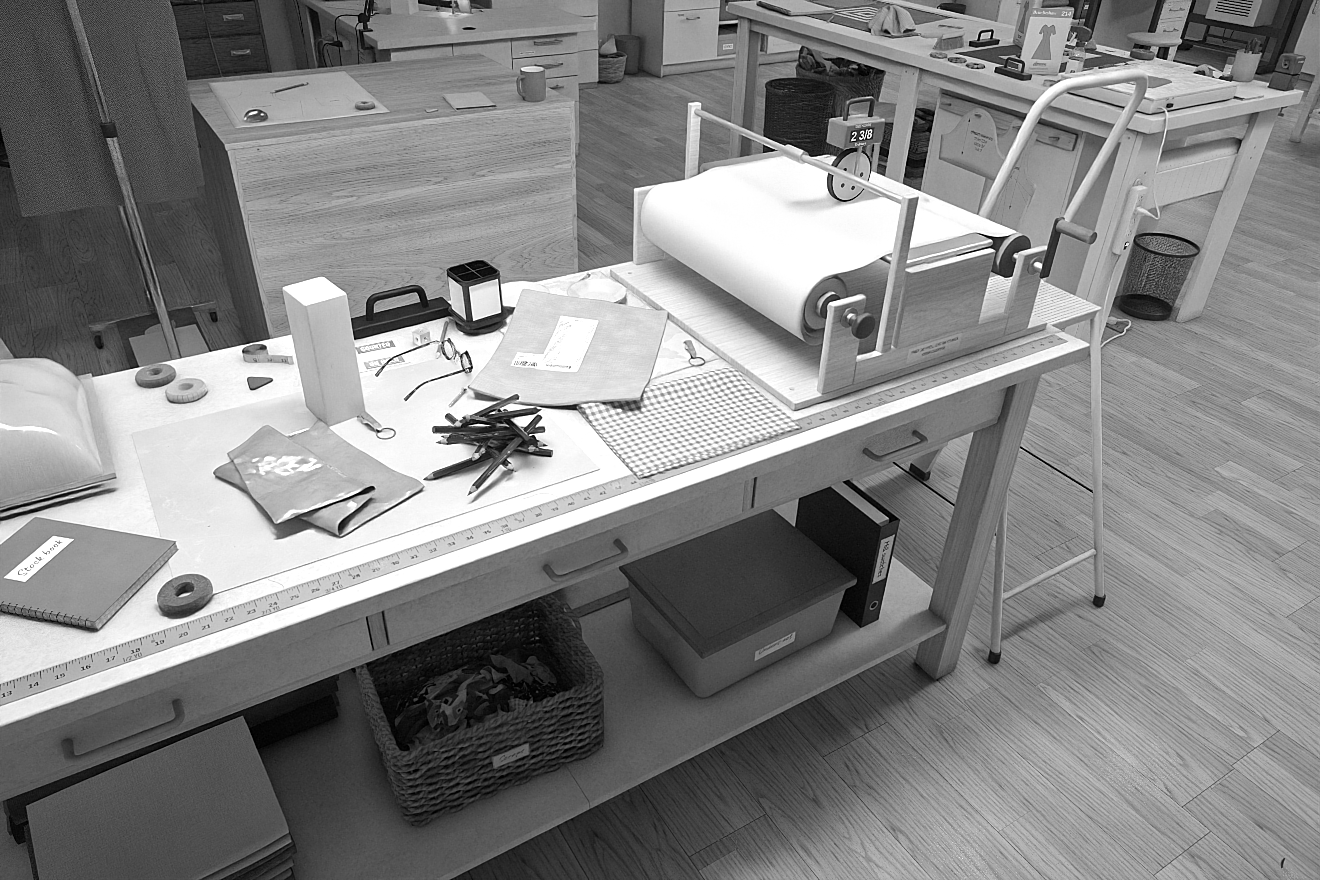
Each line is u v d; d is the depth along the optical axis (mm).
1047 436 3185
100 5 2448
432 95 3159
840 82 4810
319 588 1175
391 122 2881
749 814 1953
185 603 1124
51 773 1132
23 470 1270
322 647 1251
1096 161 2109
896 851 1892
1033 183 3680
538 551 1281
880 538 2010
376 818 1720
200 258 4213
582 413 1523
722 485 1417
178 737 1720
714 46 7376
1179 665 2333
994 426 1885
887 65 4049
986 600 2508
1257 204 5210
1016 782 2036
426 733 1767
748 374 1638
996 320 1728
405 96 3139
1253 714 2210
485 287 1708
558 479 1376
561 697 1715
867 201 1778
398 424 1486
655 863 1856
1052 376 3531
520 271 3363
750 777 2028
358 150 2858
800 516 2239
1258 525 2810
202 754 1641
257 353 1633
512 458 1417
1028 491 2921
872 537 2025
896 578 2300
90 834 1510
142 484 1341
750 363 1652
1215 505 2887
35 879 1490
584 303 1810
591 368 1641
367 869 1637
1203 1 8743
